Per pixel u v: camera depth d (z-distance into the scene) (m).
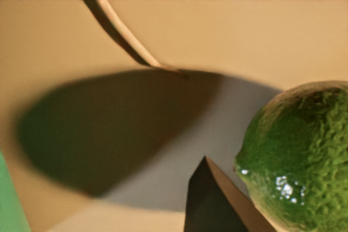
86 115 0.178
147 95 0.176
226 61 0.174
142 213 0.179
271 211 0.135
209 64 0.174
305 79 0.173
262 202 0.137
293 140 0.126
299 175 0.124
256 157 0.135
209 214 0.096
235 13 0.173
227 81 0.174
